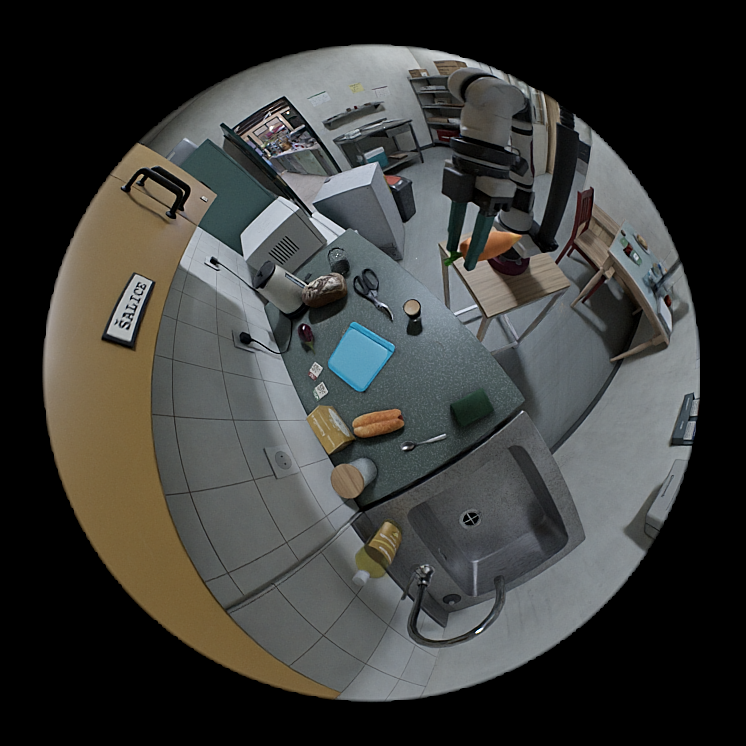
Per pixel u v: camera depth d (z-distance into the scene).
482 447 0.452
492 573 0.384
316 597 0.208
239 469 0.321
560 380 1.026
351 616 0.201
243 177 0.605
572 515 0.277
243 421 0.414
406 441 0.524
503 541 0.491
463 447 0.471
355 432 0.542
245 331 0.644
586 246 0.646
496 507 0.548
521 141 0.111
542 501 0.441
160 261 0.088
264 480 0.355
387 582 0.350
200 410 0.319
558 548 0.266
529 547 0.380
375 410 0.583
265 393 0.552
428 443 0.508
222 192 0.604
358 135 1.304
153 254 0.080
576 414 0.925
